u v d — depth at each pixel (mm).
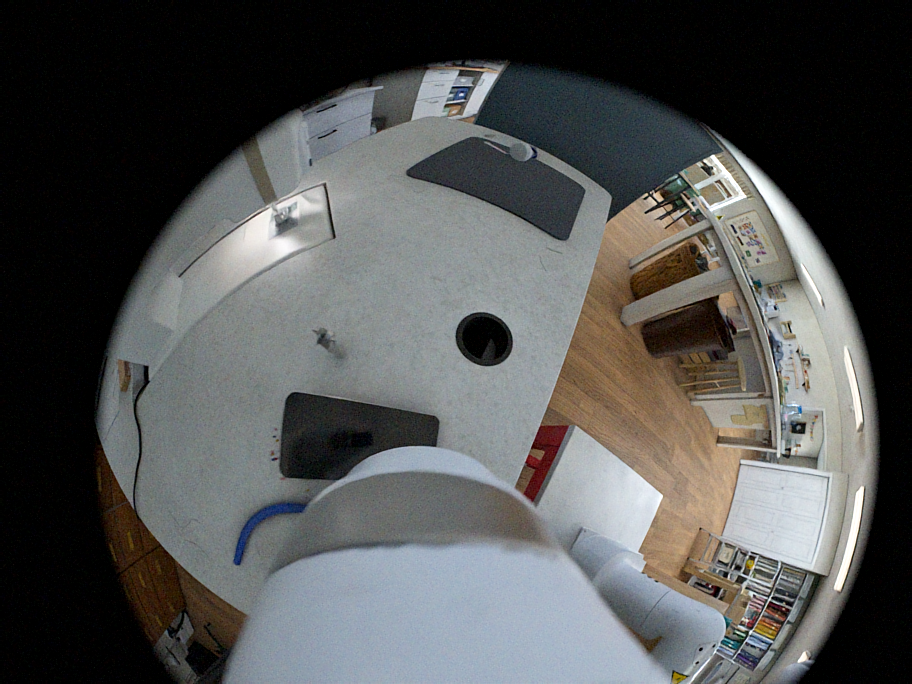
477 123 209
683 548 1896
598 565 294
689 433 1671
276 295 166
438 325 236
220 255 101
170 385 107
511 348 264
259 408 178
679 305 868
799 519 1150
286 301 173
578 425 1202
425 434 228
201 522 144
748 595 1049
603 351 1233
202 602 487
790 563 1030
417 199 201
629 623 218
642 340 1361
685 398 1613
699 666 101
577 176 284
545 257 271
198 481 144
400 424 208
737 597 1134
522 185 242
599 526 373
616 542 358
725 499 2391
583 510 356
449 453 91
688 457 1693
